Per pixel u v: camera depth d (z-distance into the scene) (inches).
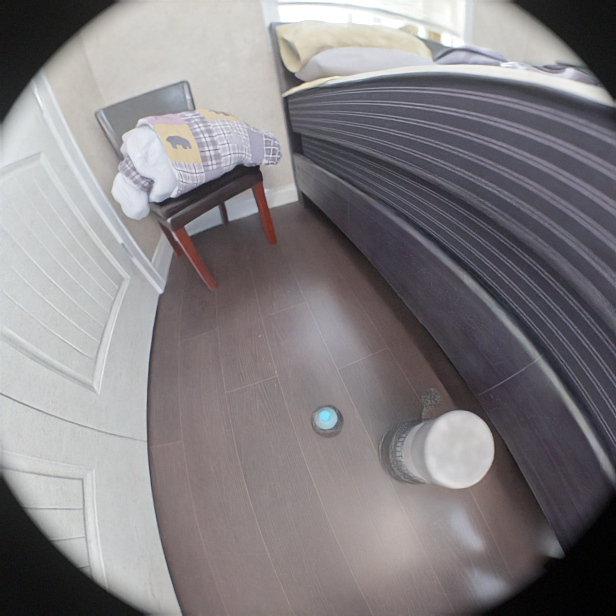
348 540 13.43
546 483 7.86
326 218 49.70
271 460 19.72
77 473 9.17
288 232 47.34
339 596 9.16
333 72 21.10
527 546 7.76
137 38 15.62
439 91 8.47
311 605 8.57
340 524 14.68
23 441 5.79
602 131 2.48
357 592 9.30
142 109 23.81
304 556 12.54
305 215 51.74
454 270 15.37
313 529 14.53
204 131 20.56
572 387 7.53
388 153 16.24
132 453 16.97
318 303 33.27
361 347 27.74
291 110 32.75
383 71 12.10
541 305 9.92
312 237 44.97
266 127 41.32
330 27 17.80
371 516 14.87
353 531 14.03
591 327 6.56
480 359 14.83
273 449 20.53
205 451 20.39
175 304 36.72
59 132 12.56
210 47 23.34
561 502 6.05
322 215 50.86
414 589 8.53
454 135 9.44
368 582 9.96
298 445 20.68
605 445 4.45
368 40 19.78
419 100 10.16
